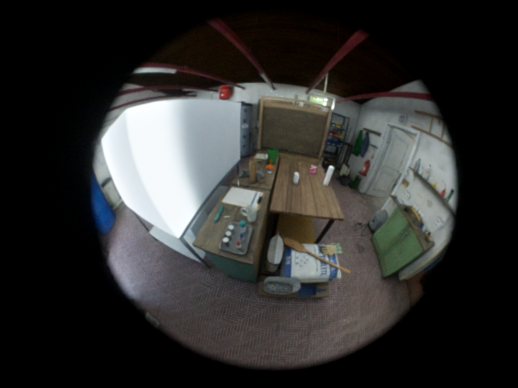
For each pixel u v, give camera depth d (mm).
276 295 884
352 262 1299
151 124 310
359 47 574
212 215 791
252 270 713
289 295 888
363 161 2827
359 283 1007
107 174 905
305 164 1864
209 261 1191
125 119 155
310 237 1450
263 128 1776
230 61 1587
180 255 1128
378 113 1920
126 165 299
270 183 1223
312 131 1703
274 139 1866
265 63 1761
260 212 879
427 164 759
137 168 299
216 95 3056
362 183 2822
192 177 770
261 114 1618
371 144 2262
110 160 297
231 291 946
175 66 596
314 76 2039
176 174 594
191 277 946
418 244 574
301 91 2831
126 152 250
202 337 355
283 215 1733
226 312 721
